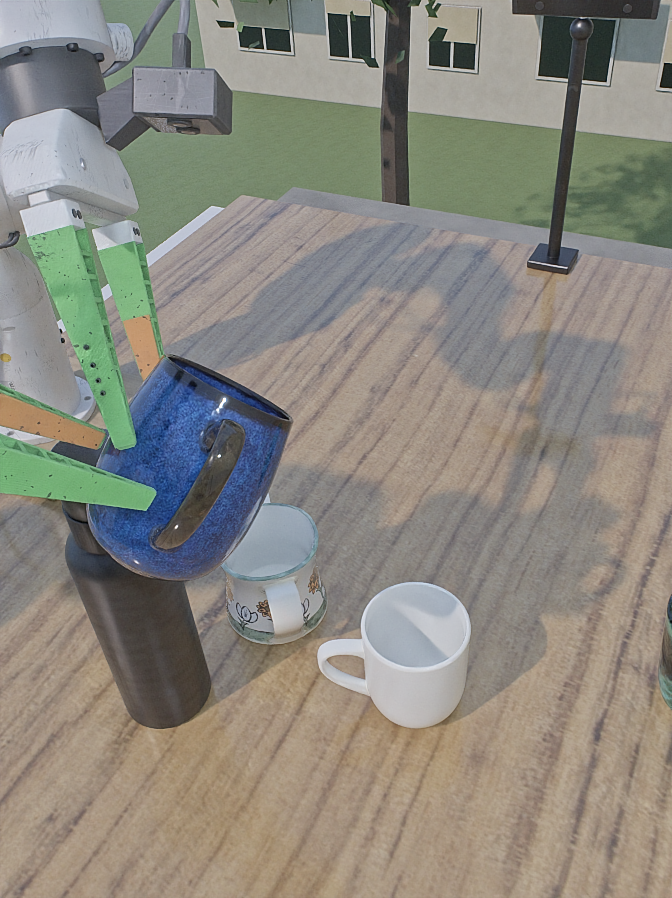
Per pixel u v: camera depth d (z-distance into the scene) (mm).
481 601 764
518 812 617
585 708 677
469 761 648
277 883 588
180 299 1199
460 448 924
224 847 609
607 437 925
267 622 723
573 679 698
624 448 910
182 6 410
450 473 895
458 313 1132
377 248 1283
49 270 390
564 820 610
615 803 618
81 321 397
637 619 740
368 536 832
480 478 886
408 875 587
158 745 673
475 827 610
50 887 595
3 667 738
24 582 811
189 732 680
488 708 682
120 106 415
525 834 604
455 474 893
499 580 781
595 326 1091
